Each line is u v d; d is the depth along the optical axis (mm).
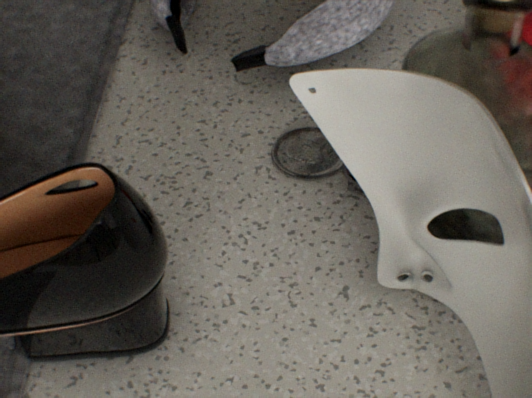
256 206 533
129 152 558
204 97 583
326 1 568
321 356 477
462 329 484
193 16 627
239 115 573
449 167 443
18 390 464
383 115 442
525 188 358
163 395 466
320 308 493
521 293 441
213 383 469
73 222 459
